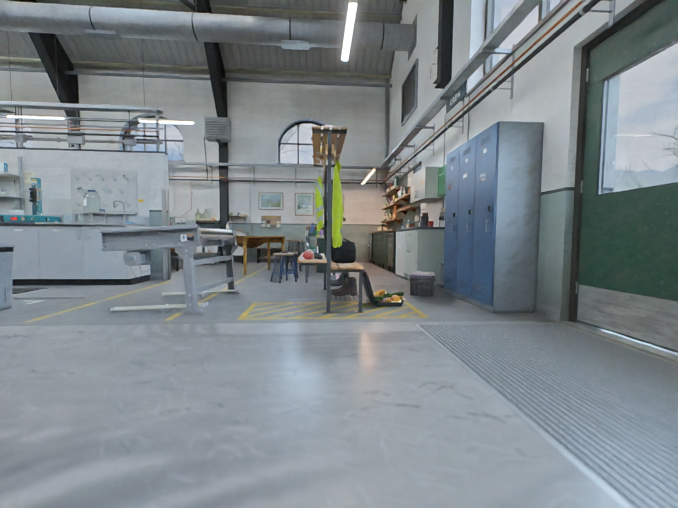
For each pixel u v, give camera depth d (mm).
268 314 3021
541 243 3092
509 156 3059
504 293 3129
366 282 3379
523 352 2046
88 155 5253
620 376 1700
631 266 2315
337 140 3425
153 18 6746
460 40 4875
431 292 4054
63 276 4700
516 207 3090
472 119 4479
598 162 2594
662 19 2127
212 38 7023
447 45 5227
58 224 4623
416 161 6999
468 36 4617
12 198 5201
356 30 7026
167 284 4935
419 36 6842
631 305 2313
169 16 6766
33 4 6621
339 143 3428
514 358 1942
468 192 3605
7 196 5028
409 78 7569
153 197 5353
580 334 2452
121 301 3599
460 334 2422
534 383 1604
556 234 2900
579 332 2506
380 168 9449
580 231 2759
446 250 4211
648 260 2199
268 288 4602
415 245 5105
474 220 3465
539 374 1713
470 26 4560
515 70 3146
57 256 4680
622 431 1211
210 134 8695
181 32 6893
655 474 993
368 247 9715
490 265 3142
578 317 2775
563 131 2827
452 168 4031
